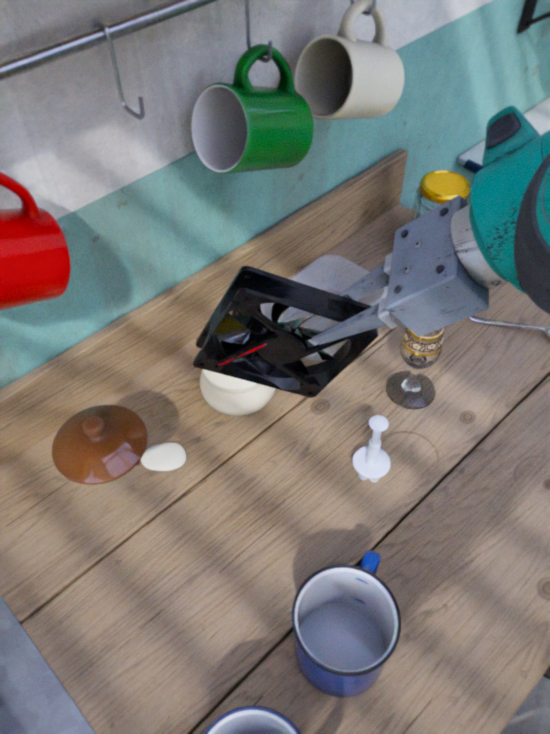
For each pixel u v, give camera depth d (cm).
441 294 42.5
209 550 65.6
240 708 49.0
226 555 65.2
